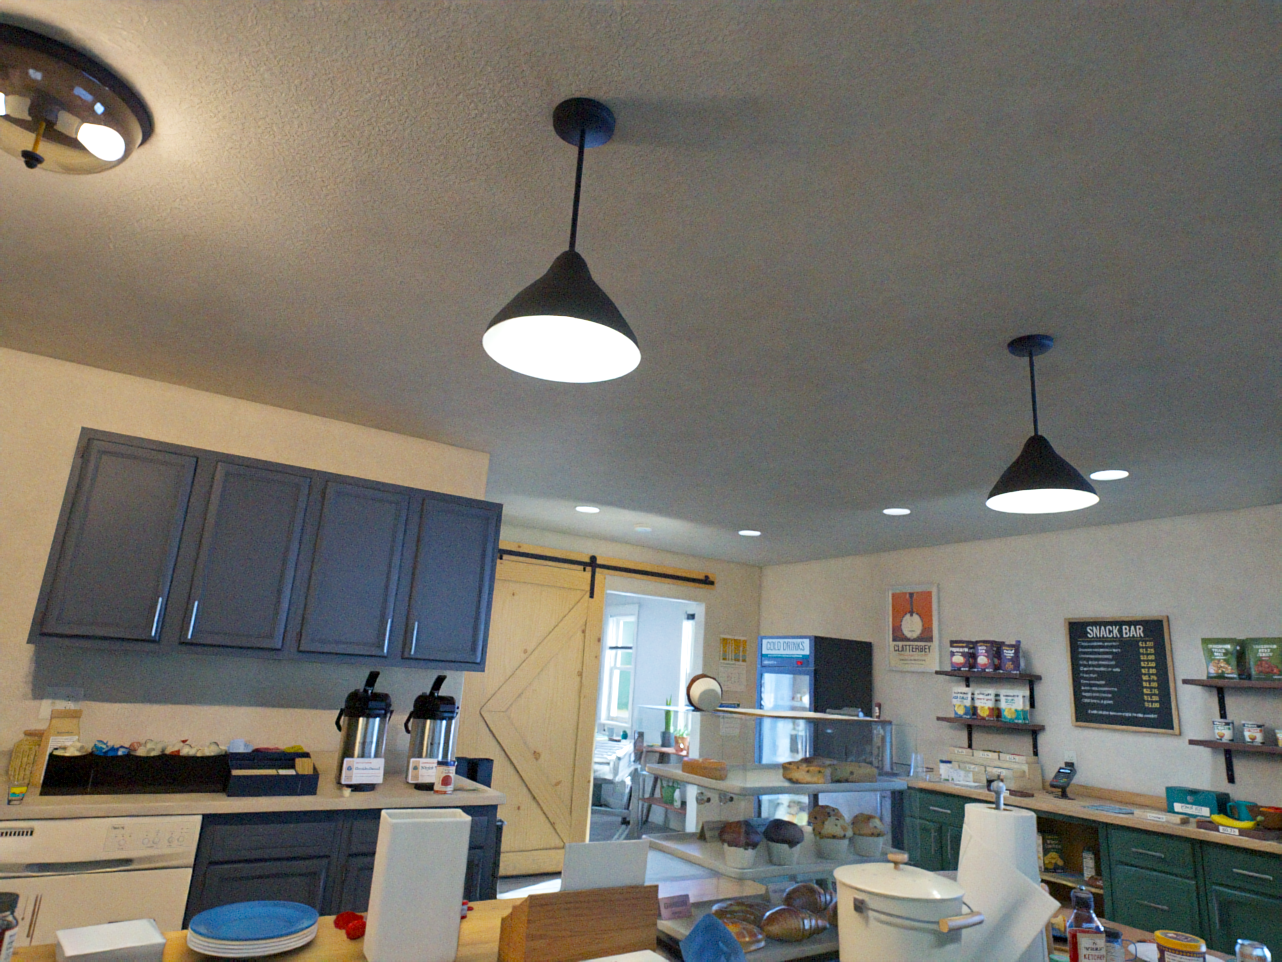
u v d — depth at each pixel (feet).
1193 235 5.712
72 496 8.817
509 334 4.737
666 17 4.133
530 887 16.651
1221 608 13.055
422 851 4.140
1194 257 5.986
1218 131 4.679
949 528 16.146
